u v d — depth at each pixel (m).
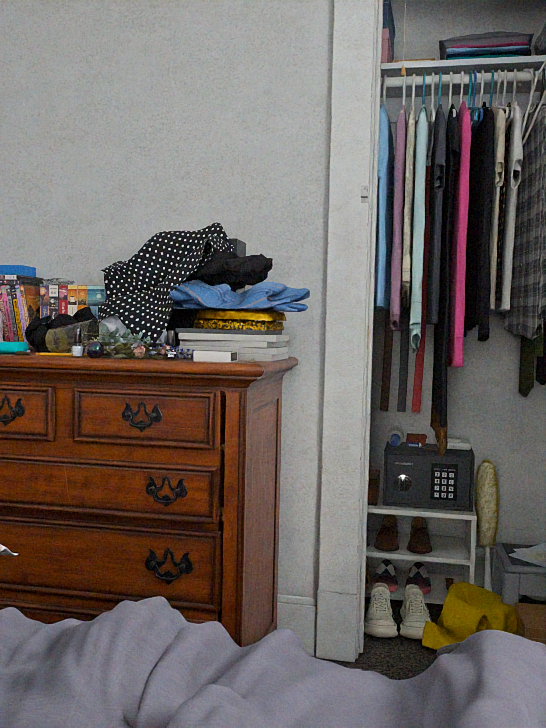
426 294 2.656
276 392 1.972
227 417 1.647
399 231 2.139
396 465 2.496
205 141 2.085
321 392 2.055
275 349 1.743
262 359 1.743
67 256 2.190
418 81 2.299
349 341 2.010
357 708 0.602
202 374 1.631
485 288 2.062
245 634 1.702
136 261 1.944
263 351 1.748
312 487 2.075
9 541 1.764
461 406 2.680
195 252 1.850
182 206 2.109
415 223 2.099
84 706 0.562
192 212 2.104
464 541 2.641
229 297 1.814
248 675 0.618
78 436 1.714
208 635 0.670
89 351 1.683
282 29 2.023
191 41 2.077
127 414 1.668
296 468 2.082
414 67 2.343
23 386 1.711
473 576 2.419
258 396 1.753
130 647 0.618
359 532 2.054
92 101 2.148
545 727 0.550
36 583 1.755
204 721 0.465
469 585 2.352
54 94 2.171
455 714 0.514
